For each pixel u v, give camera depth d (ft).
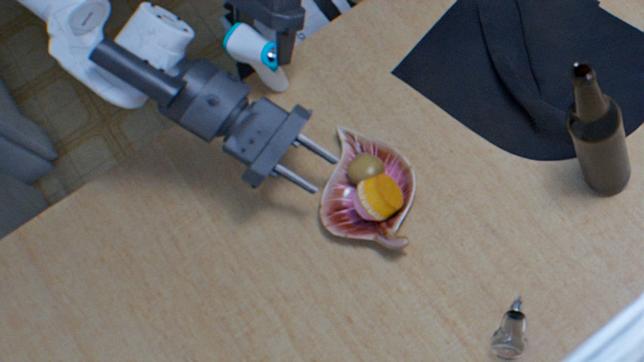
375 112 3.961
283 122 3.390
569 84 3.948
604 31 4.065
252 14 3.569
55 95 7.035
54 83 7.088
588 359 1.385
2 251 3.780
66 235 3.793
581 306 3.495
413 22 4.168
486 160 3.814
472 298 3.541
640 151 3.782
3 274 3.732
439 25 4.145
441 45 4.094
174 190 3.855
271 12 3.513
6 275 3.729
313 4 4.516
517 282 3.558
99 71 3.133
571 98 3.919
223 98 3.239
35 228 3.819
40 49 7.251
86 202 3.859
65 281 3.698
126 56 3.029
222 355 3.507
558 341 3.439
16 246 3.786
